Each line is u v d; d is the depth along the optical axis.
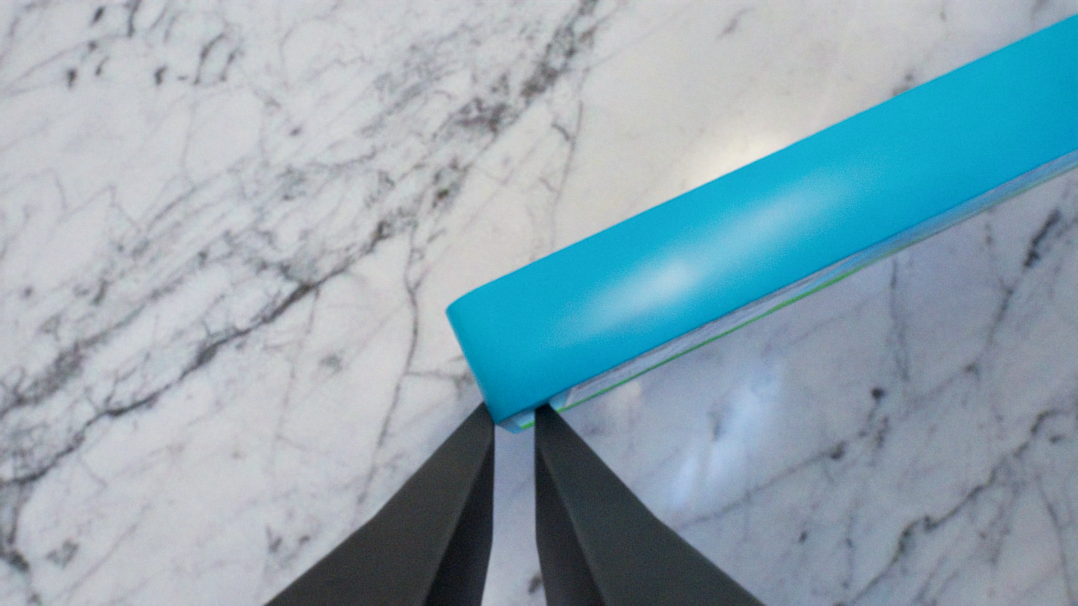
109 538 0.213
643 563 0.081
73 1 0.235
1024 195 0.219
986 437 0.211
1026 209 0.219
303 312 0.220
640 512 0.090
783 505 0.209
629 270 0.112
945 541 0.207
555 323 0.111
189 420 0.217
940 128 0.116
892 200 0.114
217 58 0.231
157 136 0.229
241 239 0.224
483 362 0.111
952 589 0.205
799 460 0.211
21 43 0.234
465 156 0.225
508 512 0.211
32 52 0.233
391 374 0.217
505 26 0.230
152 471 0.215
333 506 0.213
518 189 0.223
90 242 0.225
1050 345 0.213
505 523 0.211
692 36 0.228
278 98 0.229
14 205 0.227
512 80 0.228
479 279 0.220
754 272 0.112
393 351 0.218
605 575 0.078
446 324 0.219
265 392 0.217
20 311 0.222
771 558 0.208
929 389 0.213
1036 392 0.212
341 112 0.228
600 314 0.111
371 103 0.228
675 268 0.112
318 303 0.220
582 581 0.084
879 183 0.114
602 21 0.230
